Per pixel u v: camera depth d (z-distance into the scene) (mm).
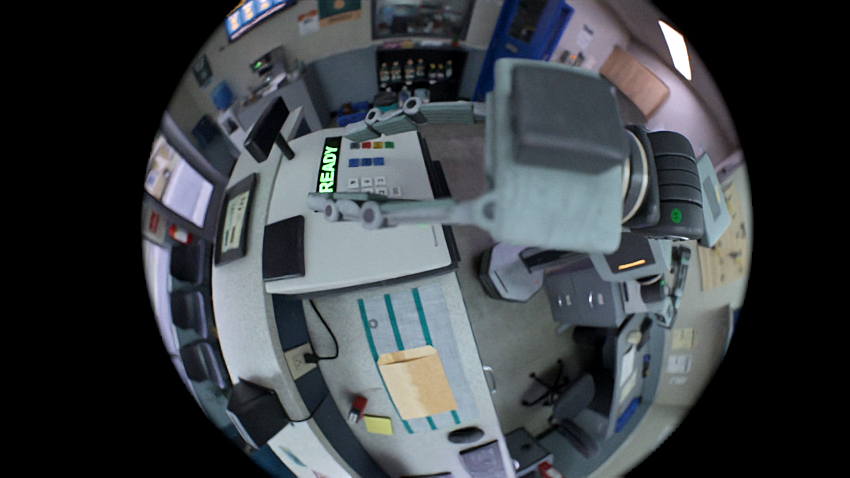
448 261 317
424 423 267
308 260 222
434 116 103
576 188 50
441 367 344
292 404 116
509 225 59
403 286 411
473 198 1598
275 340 175
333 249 246
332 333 328
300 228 224
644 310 506
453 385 330
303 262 214
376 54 1026
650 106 877
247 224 220
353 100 1669
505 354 1138
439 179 445
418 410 283
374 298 386
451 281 434
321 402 189
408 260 289
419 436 242
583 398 615
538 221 55
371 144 355
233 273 178
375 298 387
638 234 74
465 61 1336
